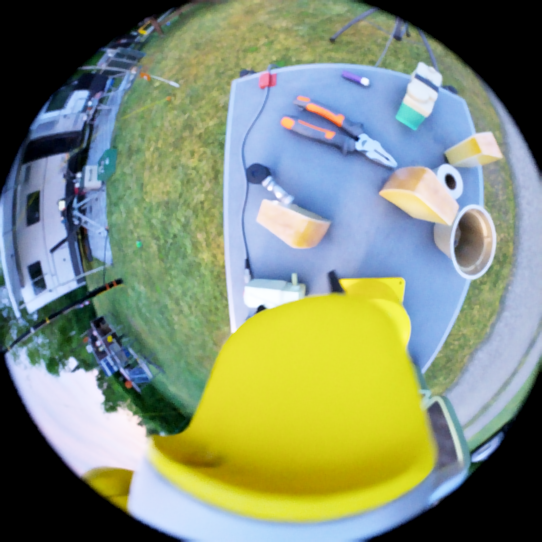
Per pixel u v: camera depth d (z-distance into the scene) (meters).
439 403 0.160
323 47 0.383
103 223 1.932
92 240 2.540
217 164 0.920
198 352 1.681
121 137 1.196
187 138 0.917
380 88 0.139
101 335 2.315
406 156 0.177
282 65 0.533
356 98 0.167
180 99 0.814
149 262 1.517
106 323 2.841
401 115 0.140
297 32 0.336
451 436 0.078
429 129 0.136
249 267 0.344
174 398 3.362
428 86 0.062
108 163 1.267
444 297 0.214
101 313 4.426
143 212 1.336
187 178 1.021
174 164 1.036
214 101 0.762
